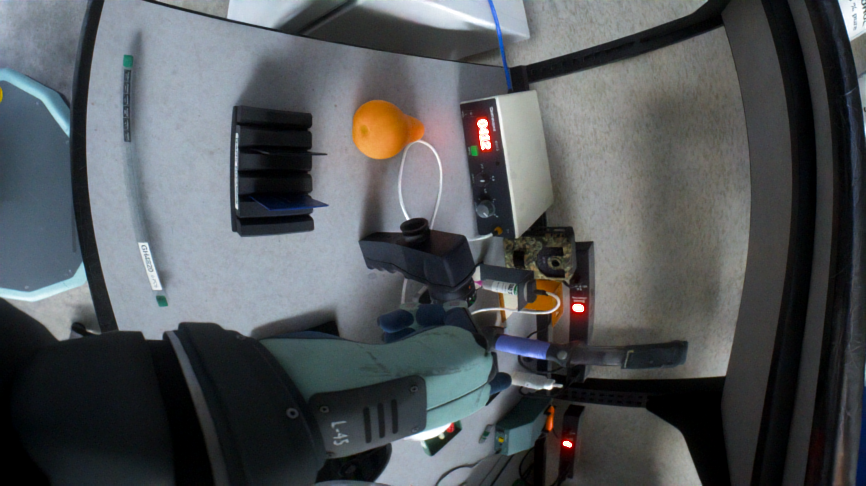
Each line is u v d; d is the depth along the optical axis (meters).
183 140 0.191
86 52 0.142
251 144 0.221
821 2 0.102
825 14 0.098
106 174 0.122
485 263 0.401
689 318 0.277
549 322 0.405
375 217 0.305
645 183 0.523
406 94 0.418
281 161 0.235
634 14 0.652
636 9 0.650
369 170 0.327
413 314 0.100
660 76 0.574
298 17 0.464
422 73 0.458
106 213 0.105
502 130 0.428
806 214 0.080
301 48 0.320
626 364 0.141
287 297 0.187
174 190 0.166
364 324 0.221
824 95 0.096
